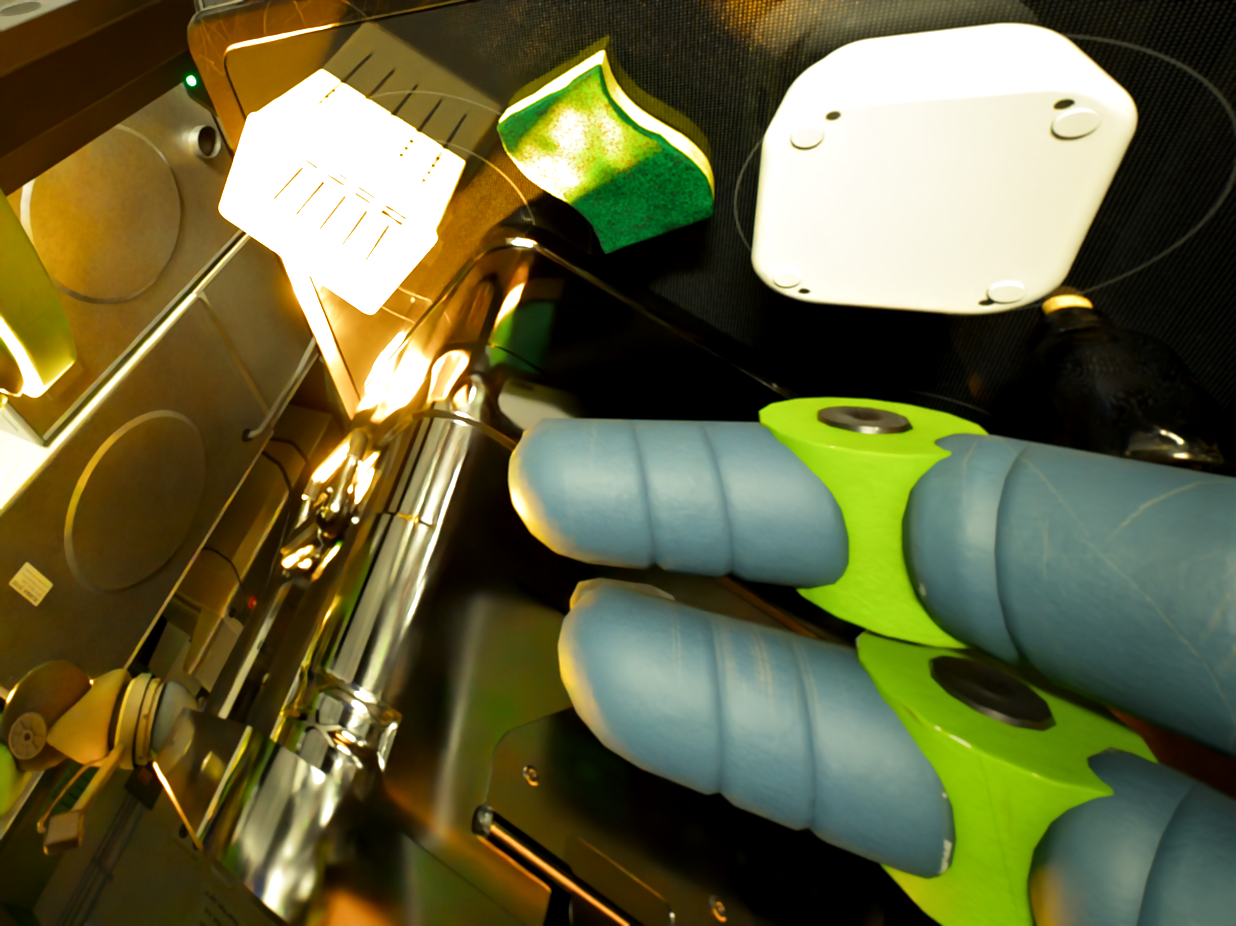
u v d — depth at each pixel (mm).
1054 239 206
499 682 208
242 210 409
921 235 226
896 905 199
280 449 2481
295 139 328
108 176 1430
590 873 181
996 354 299
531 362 308
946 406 329
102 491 1419
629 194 314
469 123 362
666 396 320
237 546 2161
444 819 180
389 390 421
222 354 1791
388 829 167
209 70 437
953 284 231
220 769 198
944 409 330
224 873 163
